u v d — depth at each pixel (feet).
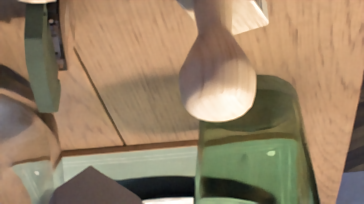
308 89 1.277
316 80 1.246
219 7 0.884
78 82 1.237
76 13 1.038
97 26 1.072
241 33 1.100
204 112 0.833
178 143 1.476
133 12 1.040
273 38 1.114
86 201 0.441
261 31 1.095
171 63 1.182
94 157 1.513
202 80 0.810
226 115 0.836
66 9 0.914
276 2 1.022
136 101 1.308
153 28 1.082
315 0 1.017
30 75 0.832
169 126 1.412
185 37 1.108
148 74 1.215
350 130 1.452
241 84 0.813
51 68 0.883
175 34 1.099
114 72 1.206
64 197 0.427
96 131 1.430
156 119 1.381
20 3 1.008
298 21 1.069
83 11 1.033
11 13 1.031
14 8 1.019
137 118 1.375
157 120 1.385
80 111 1.344
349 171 8.395
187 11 0.942
